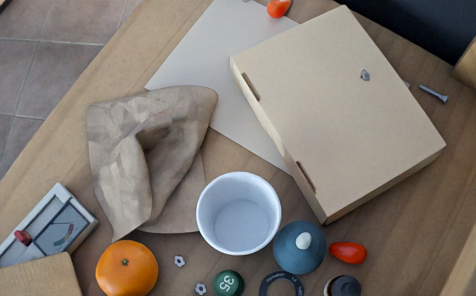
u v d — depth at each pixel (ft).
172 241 1.831
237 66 1.888
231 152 1.942
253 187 1.699
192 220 1.801
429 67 2.036
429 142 1.747
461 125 1.937
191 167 1.911
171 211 1.857
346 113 1.801
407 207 1.832
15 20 5.660
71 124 2.017
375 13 2.226
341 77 1.853
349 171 1.724
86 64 5.368
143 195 1.743
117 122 1.993
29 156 1.976
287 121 1.800
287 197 1.870
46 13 5.661
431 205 1.829
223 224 1.816
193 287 1.768
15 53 5.485
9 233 1.864
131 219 1.744
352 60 1.877
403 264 1.758
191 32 2.137
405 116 1.787
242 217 1.822
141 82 2.069
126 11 5.592
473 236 0.584
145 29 2.162
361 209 1.839
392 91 1.824
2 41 5.561
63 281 1.717
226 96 2.020
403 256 1.768
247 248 1.781
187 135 1.877
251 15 2.154
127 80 2.076
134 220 1.734
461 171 1.869
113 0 5.662
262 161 1.924
